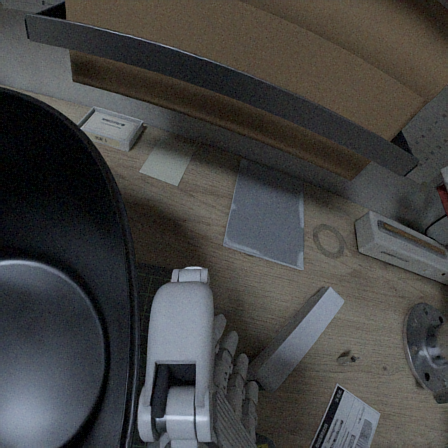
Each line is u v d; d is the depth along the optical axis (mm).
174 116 466
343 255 460
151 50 185
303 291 395
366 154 232
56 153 159
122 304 124
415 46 165
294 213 465
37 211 221
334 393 322
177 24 190
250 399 168
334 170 294
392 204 547
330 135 224
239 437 86
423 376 368
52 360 241
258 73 217
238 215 423
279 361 270
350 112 230
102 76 239
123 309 121
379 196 536
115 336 154
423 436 319
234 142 496
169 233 375
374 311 418
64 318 267
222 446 69
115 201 114
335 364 347
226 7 173
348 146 229
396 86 196
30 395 216
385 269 479
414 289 479
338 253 459
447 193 340
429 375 373
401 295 458
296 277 404
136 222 367
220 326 187
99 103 460
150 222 374
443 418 345
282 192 483
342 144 229
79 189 162
